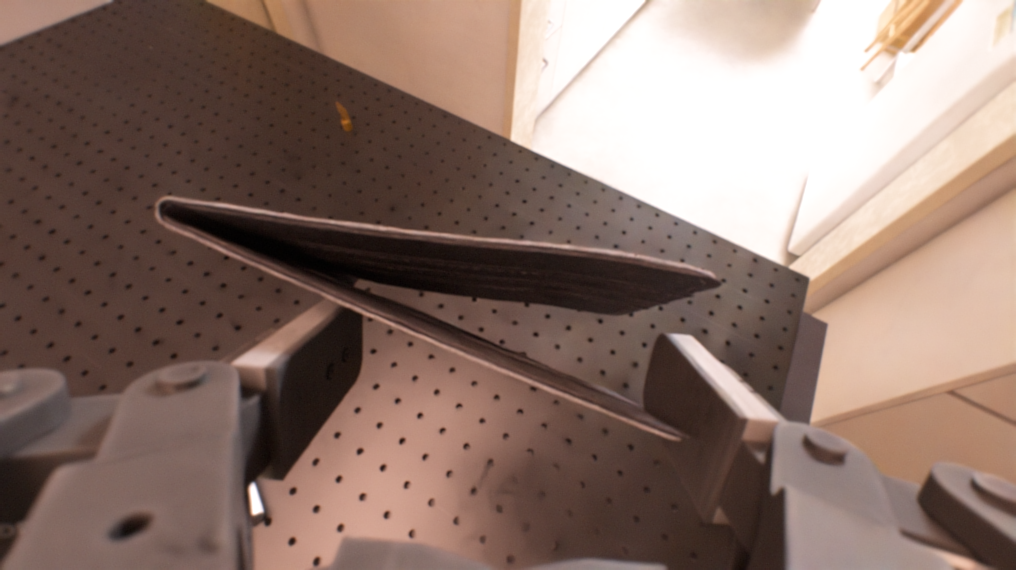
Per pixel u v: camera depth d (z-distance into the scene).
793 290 0.456
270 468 0.067
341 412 0.354
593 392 0.096
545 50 1.380
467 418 0.359
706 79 2.039
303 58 0.615
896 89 1.275
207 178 0.480
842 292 0.934
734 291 0.449
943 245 0.702
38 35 0.601
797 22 2.421
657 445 0.358
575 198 0.505
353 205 0.474
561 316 0.418
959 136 0.699
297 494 0.320
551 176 0.522
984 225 0.641
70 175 0.468
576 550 0.314
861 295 0.851
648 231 0.486
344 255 0.105
